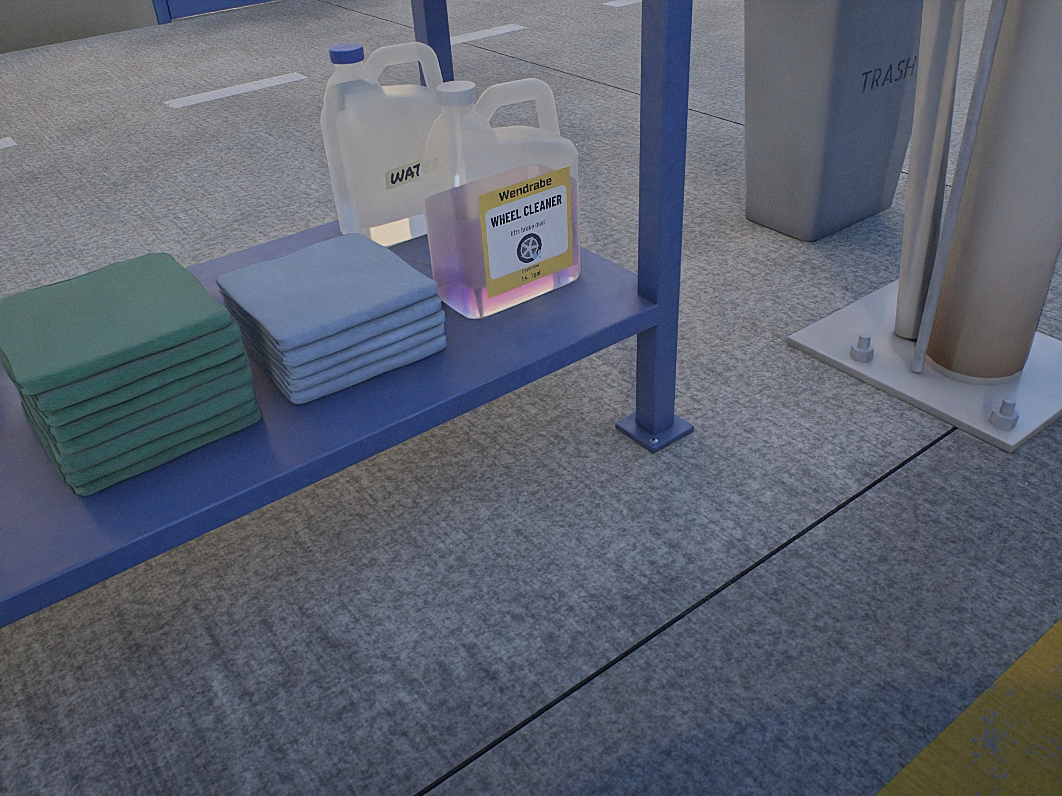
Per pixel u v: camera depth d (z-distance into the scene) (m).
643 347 1.197
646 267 1.128
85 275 0.978
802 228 1.747
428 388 1.009
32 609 0.795
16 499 0.885
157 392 0.880
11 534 0.842
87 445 0.854
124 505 0.869
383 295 1.011
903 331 1.415
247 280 1.061
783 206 1.760
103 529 0.842
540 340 1.082
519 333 1.098
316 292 1.026
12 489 0.898
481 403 1.024
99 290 0.942
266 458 0.918
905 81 1.678
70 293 0.941
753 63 1.667
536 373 1.058
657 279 1.120
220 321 0.887
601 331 1.096
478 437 1.295
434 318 1.044
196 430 0.918
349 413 0.977
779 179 1.738
